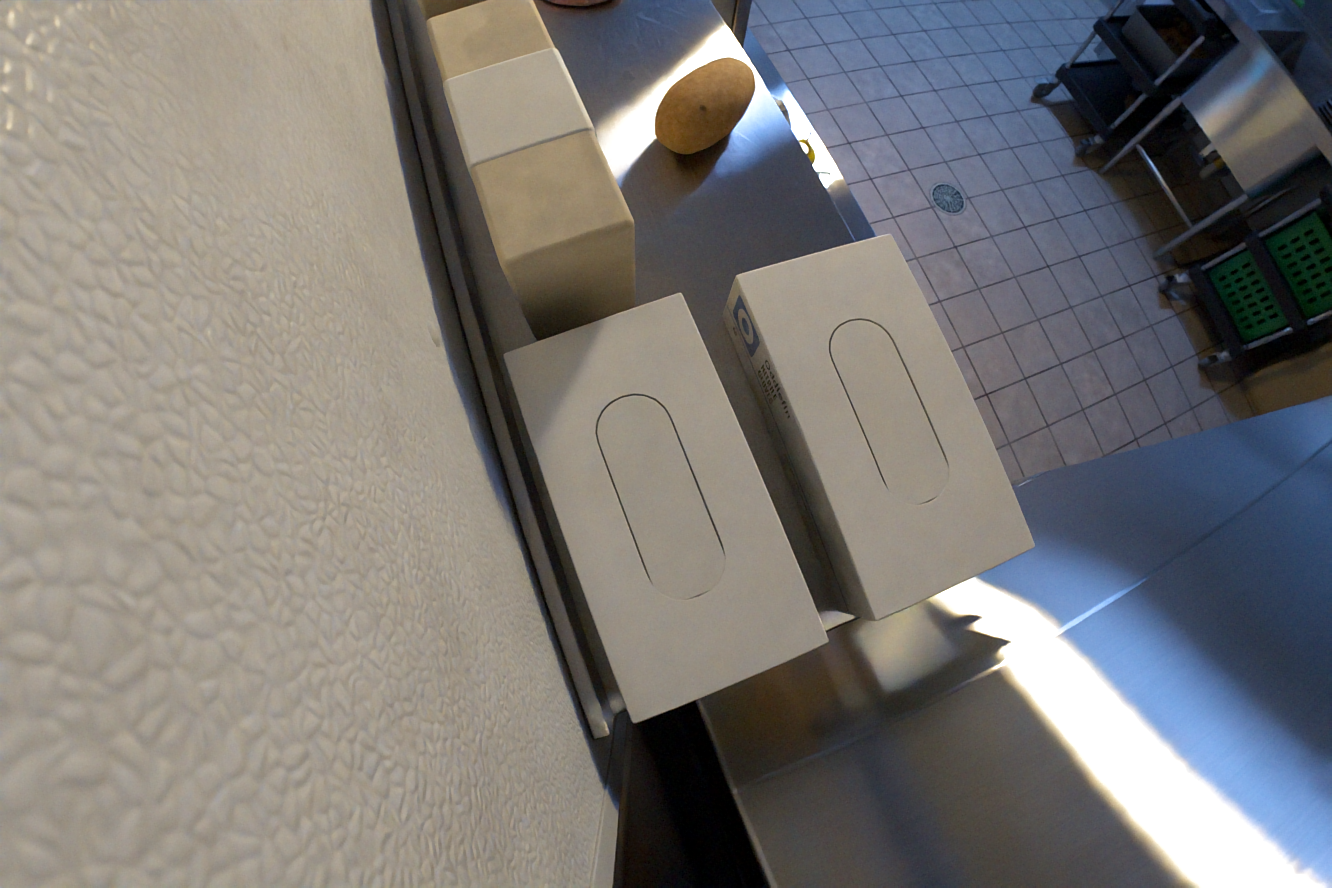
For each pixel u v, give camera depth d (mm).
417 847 99
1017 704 239
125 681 52
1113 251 2092
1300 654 152
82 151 66
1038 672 259
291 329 128
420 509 180
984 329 1975
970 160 2175
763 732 341
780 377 337
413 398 214
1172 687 184
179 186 92
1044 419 1895
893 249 361
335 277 168
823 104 2220
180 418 79
